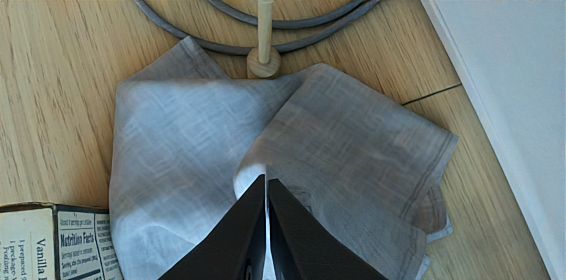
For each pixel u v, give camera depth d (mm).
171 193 222
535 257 265
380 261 146
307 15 286
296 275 80
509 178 270
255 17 276
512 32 285
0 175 245
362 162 255
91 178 250
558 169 266
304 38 276
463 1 286
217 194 234
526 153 266
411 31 291
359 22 289
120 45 270
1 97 255
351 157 255
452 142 259
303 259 81
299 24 278
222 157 248
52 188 247
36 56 263
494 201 271
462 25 282
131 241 223
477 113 280
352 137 258
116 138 235
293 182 120
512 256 264
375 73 282
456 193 269
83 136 255
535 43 285
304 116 254
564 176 265
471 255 262
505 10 288
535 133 270
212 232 91
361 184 246
